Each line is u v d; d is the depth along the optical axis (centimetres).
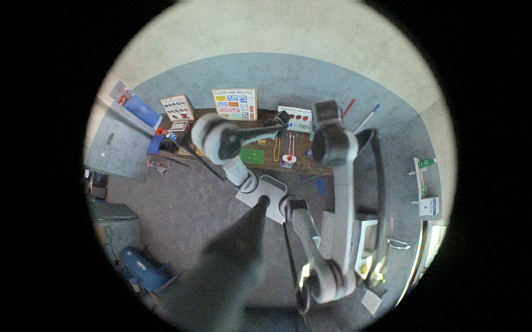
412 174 58.6
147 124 162.2
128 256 66.8
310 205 166.0
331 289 11.6
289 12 23.8
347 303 71.4
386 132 91.8
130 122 111.4
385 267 56.0
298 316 91.0
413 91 33.5
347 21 20.0
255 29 34.3
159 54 34.4
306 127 92.4
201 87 74.9
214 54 47.8
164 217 151.9
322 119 22.1
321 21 25.1
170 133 82.9
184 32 27.4
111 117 67.8
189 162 183.9
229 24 30.1
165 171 177.8
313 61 49.8
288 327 67.8
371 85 51.0
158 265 117.7
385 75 38.4
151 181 170.5
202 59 49.9
